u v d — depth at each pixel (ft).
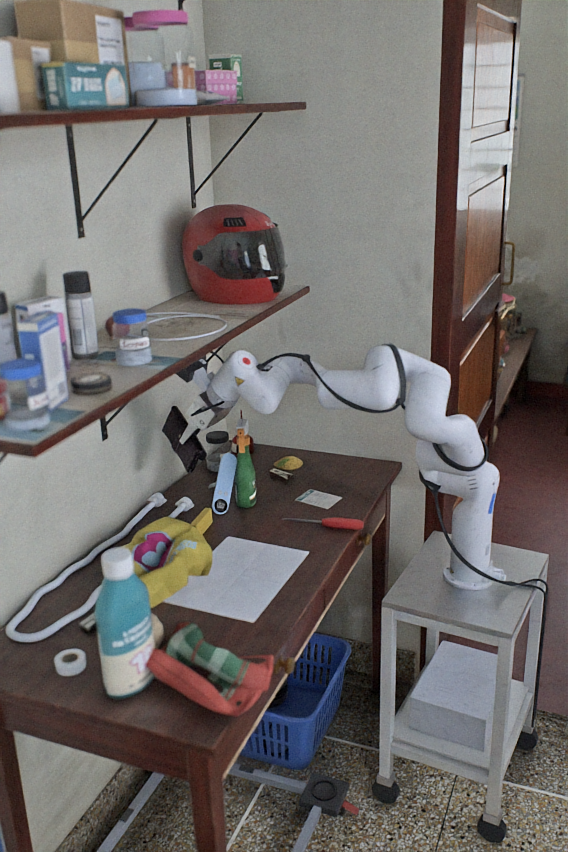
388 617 6.600
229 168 7.573
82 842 6.782
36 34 4.816
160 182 6.845
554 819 7.102
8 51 4.106
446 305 7.280
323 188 7.318
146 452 7.117
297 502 7.092
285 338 7.964
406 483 8.029
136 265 6.648
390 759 7.119
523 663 9.049
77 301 5.409
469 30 6.635
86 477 6.330
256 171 7.489
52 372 4.613
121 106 5.051
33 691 4.899
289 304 7.133
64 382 4.756
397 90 6.807
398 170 7.027
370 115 6.955
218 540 6.518
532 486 13.089
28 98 4.517
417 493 8.024
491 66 8.028
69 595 5.846
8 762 5.360
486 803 6.779
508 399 16.078
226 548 6.396
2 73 4.080
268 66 7.123
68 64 4.548
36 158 5.405
